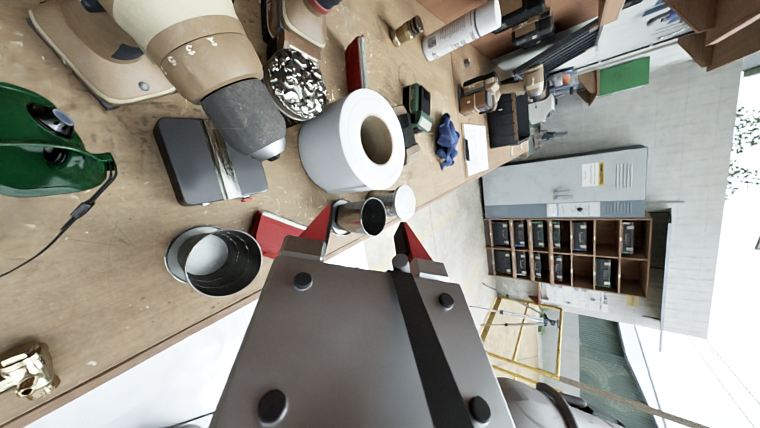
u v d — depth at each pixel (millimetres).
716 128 2621
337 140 315
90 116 216
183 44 124
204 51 127
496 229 4025
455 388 57
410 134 513
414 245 127
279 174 354
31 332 192
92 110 217
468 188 3563
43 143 145
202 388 387
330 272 86
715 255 2885
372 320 76
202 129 251
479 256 3940
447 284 100
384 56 554
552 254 3557
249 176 287
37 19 182
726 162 2644
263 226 317
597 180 2986
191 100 144
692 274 3048
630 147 2893
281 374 58
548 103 2328
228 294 227
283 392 54
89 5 130
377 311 80
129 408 324
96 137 219
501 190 3721
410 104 594
